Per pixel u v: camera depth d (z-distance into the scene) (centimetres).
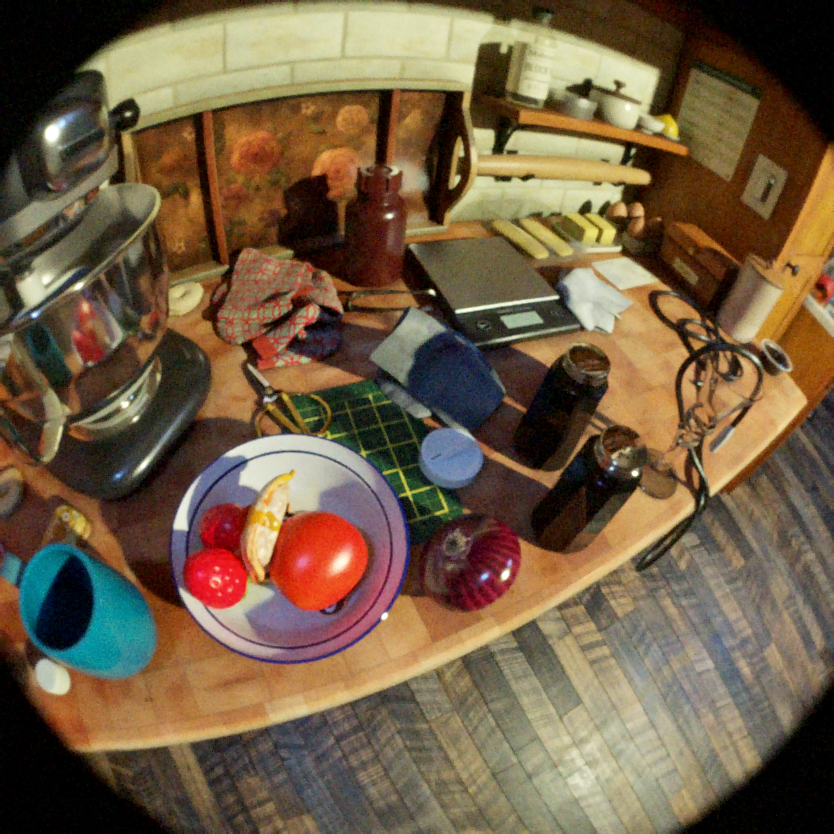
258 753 83.7
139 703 22.8
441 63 47.0
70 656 16.0
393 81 43.6
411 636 30.5
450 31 43.0
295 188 53.3
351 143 51.4
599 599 122.9
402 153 55.9
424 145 56.1
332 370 46.1
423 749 91.2
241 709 24.8
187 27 28.7
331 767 84.8
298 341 47.5
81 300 20.9
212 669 26.3
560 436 36.5
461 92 48.8
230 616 26.8
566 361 33.3
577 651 112.0
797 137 41.3
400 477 38.9
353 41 40.0
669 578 128.3
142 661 22.2
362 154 53.5
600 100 53.2
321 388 44.4
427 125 53.5
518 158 60.4
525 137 62.6
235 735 85.7
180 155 41.2
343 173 54.7
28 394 21.5
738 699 97.4
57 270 32.2
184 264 53.5
